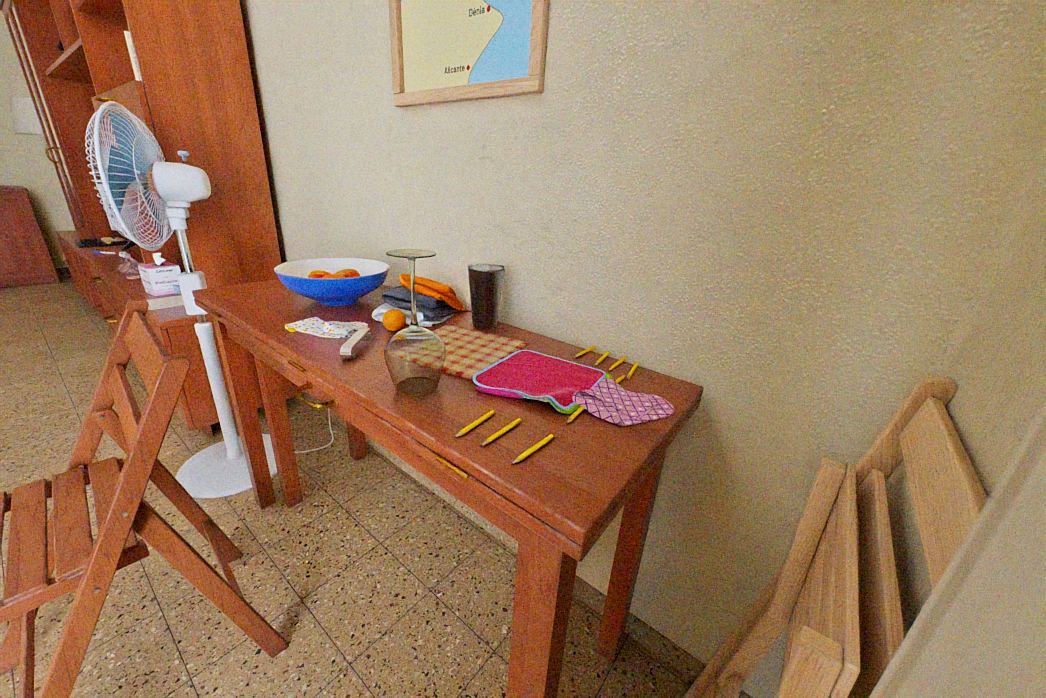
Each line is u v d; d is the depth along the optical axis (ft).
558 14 2.566
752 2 1.964
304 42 4.342
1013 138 1.581
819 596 1.635
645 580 3.293
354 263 4.034
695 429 2.699
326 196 4.856
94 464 2.936
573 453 1.774
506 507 1.601
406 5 3.306
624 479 1.633
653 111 2.364
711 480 2.720
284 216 5.687
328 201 4.857
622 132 2.505
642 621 3.419
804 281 2.118
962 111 1.643
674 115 2.301
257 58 5.045
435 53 3.247
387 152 3.948
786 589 2.168
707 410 2.615
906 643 0.468
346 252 4.896
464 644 3.376
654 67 2.302
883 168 1.828
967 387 1.590
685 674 3.249
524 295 3.327
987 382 1.442
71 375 7.143
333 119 4.368
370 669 3.163
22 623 2.907
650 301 2.668
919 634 0.418
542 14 2.563
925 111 1.706
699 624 3.074
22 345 8.143
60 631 3.282
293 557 4.040
